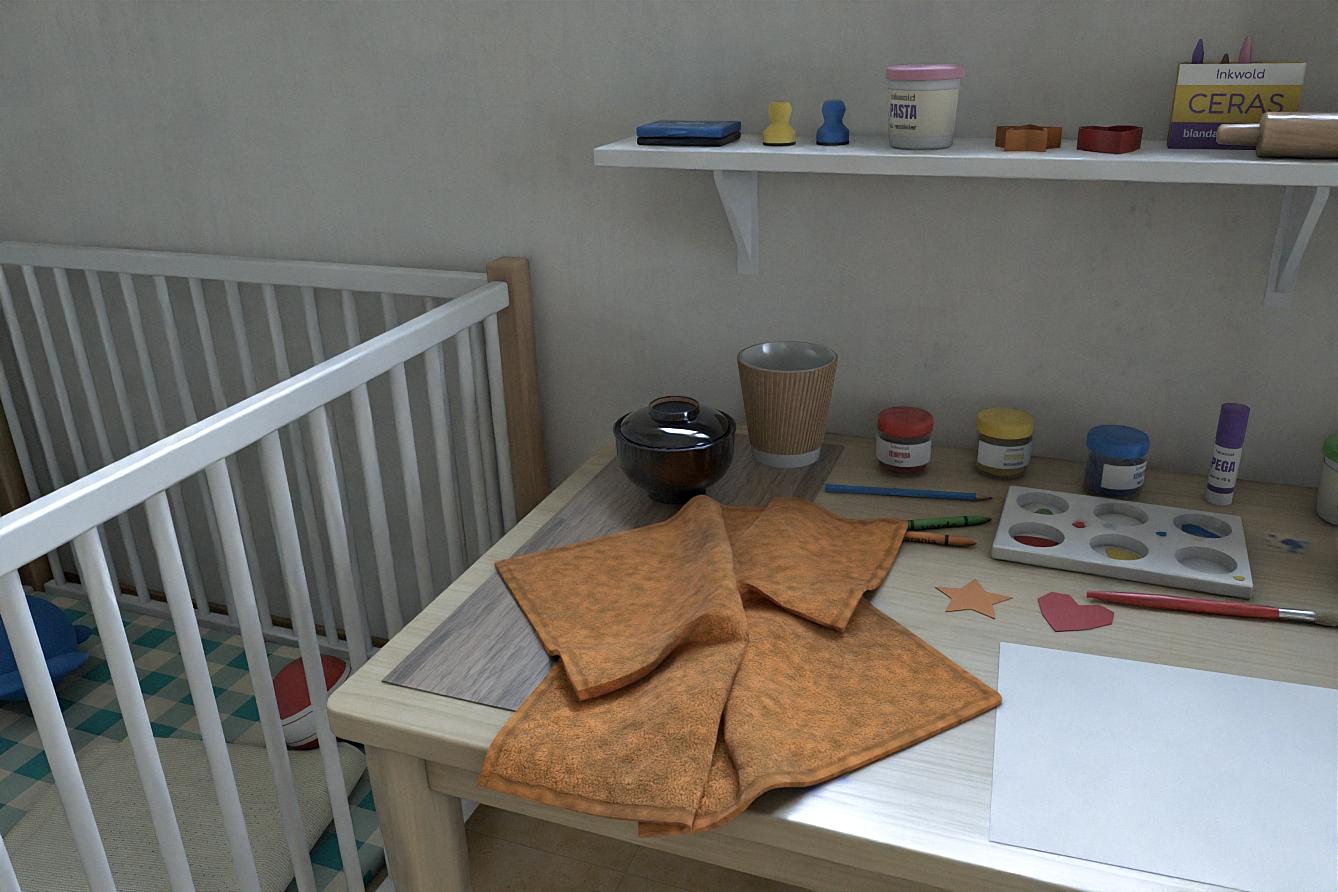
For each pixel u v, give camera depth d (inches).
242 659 60.02
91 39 53.53
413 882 31.81
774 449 42.33
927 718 27.57
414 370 54.11
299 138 51.30
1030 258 41.29
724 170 40.50
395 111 48.86
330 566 61.69
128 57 53.13
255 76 50.87
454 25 46.22
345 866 41.38
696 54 42.94
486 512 48.11
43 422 63.47
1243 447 41.11
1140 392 41.71
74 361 62.90
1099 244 40.20
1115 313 40.93
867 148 38.37
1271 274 38.36
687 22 42.59
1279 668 29.41
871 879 25.67
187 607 31.68
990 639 31.12
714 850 27.18
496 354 47.44
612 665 29.15
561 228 48.08
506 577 34.90
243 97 51.57
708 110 43.63
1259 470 41.21
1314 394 39.50
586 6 43.82
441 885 31.63
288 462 59.74
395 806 30.61
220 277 53.77
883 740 26.78
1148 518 36.80
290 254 54.15
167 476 30.22
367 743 28.79
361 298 53.59
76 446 63.08
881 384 45.42
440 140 48.60
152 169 55.29
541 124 46.51
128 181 56.18
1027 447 40.79
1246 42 34.49
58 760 28.10
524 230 48.80
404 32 47.20
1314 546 35.70
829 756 26.24
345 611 39.46
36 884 43.75
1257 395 40.22
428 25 46.66
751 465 43.09
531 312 48.99
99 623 29.07
